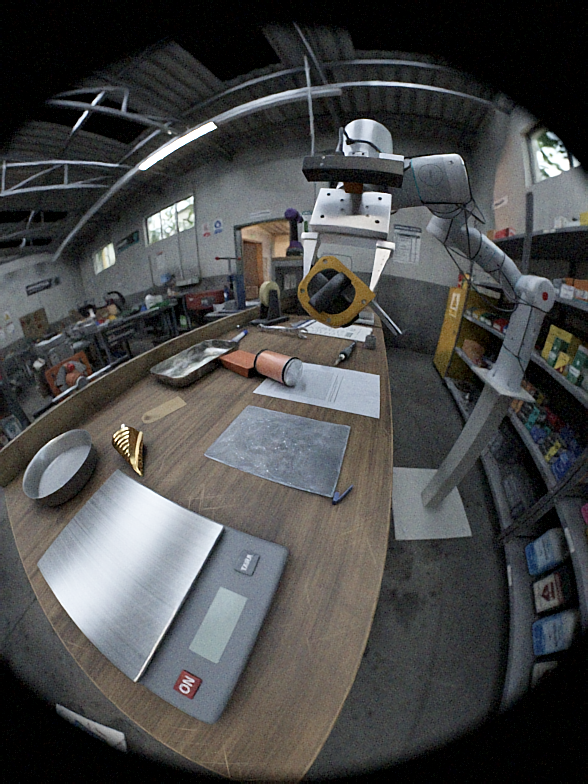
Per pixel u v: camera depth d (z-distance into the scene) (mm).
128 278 4575
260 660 87
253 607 113
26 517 144
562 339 491
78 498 195
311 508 209
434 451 1349
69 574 94
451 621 443
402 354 2986
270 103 824
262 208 2675
